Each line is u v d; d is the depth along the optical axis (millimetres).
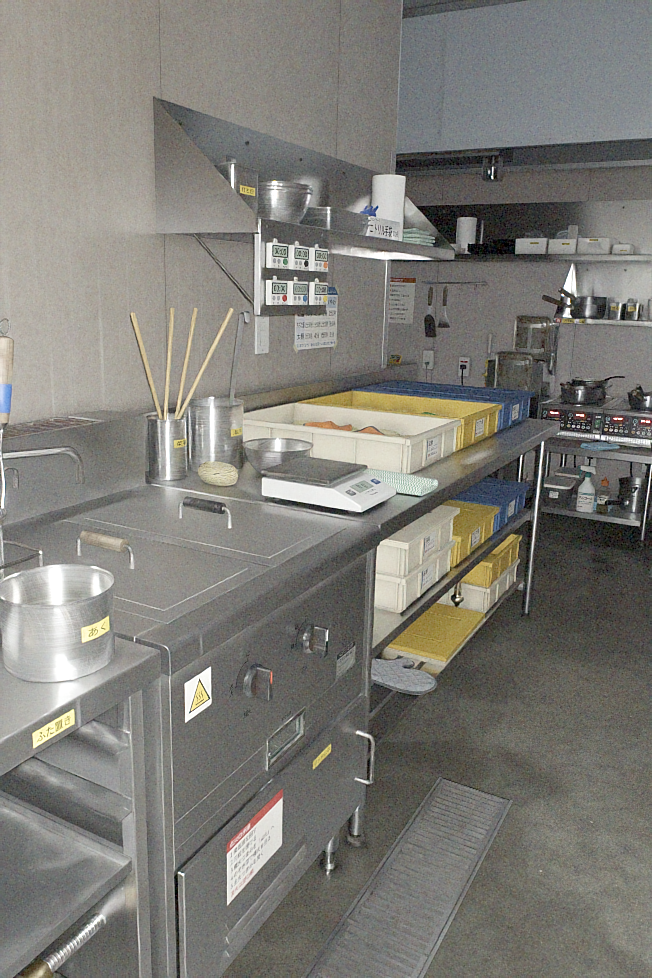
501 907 1649
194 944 1177
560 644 2910
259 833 1308
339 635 1511
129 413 1823
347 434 2019
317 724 1480
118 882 1053
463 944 1553
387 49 2902
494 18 3855
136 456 1809
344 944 1559
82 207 1741
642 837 1877
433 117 4095
